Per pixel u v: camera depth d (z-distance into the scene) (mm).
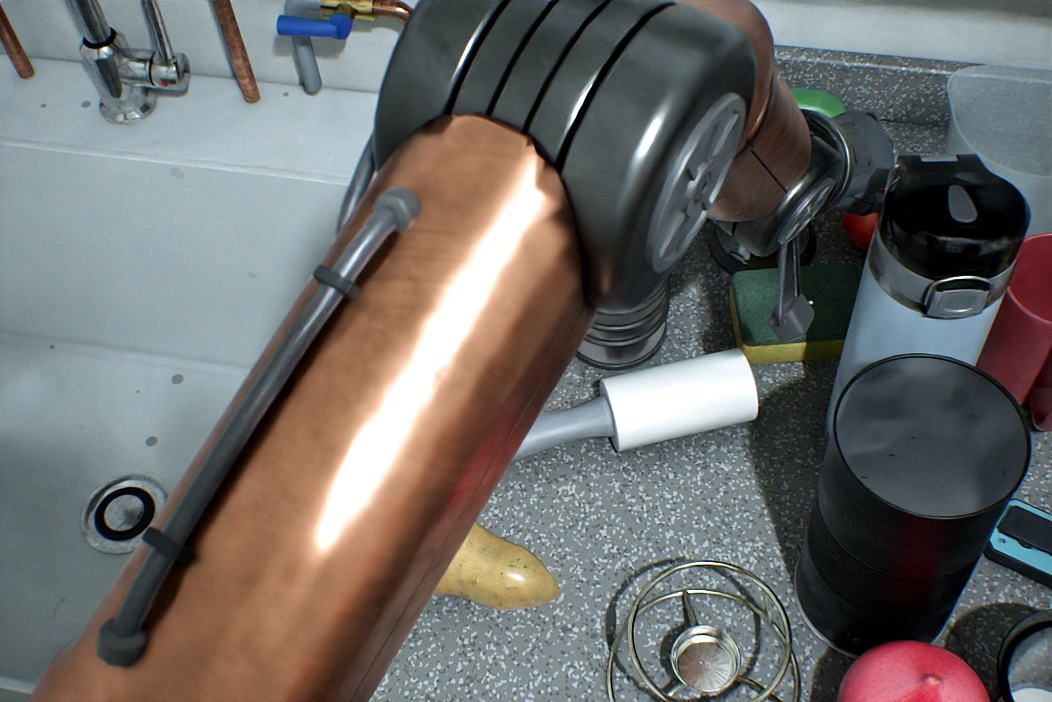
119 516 1304
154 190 1194
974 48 1019
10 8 1213
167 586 335
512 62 362
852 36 1035
